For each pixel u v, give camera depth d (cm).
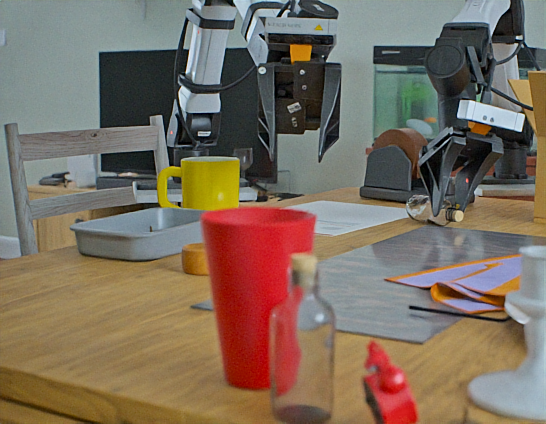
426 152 128.6
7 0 446.3
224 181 121.3
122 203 181.1
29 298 83.7
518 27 149.7
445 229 126.3
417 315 79.5
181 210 119.1
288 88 115.3
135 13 409.7
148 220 117.8
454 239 118.4
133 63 390.6
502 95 129.3
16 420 60.3
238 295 57.7
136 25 410.7
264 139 115.1
